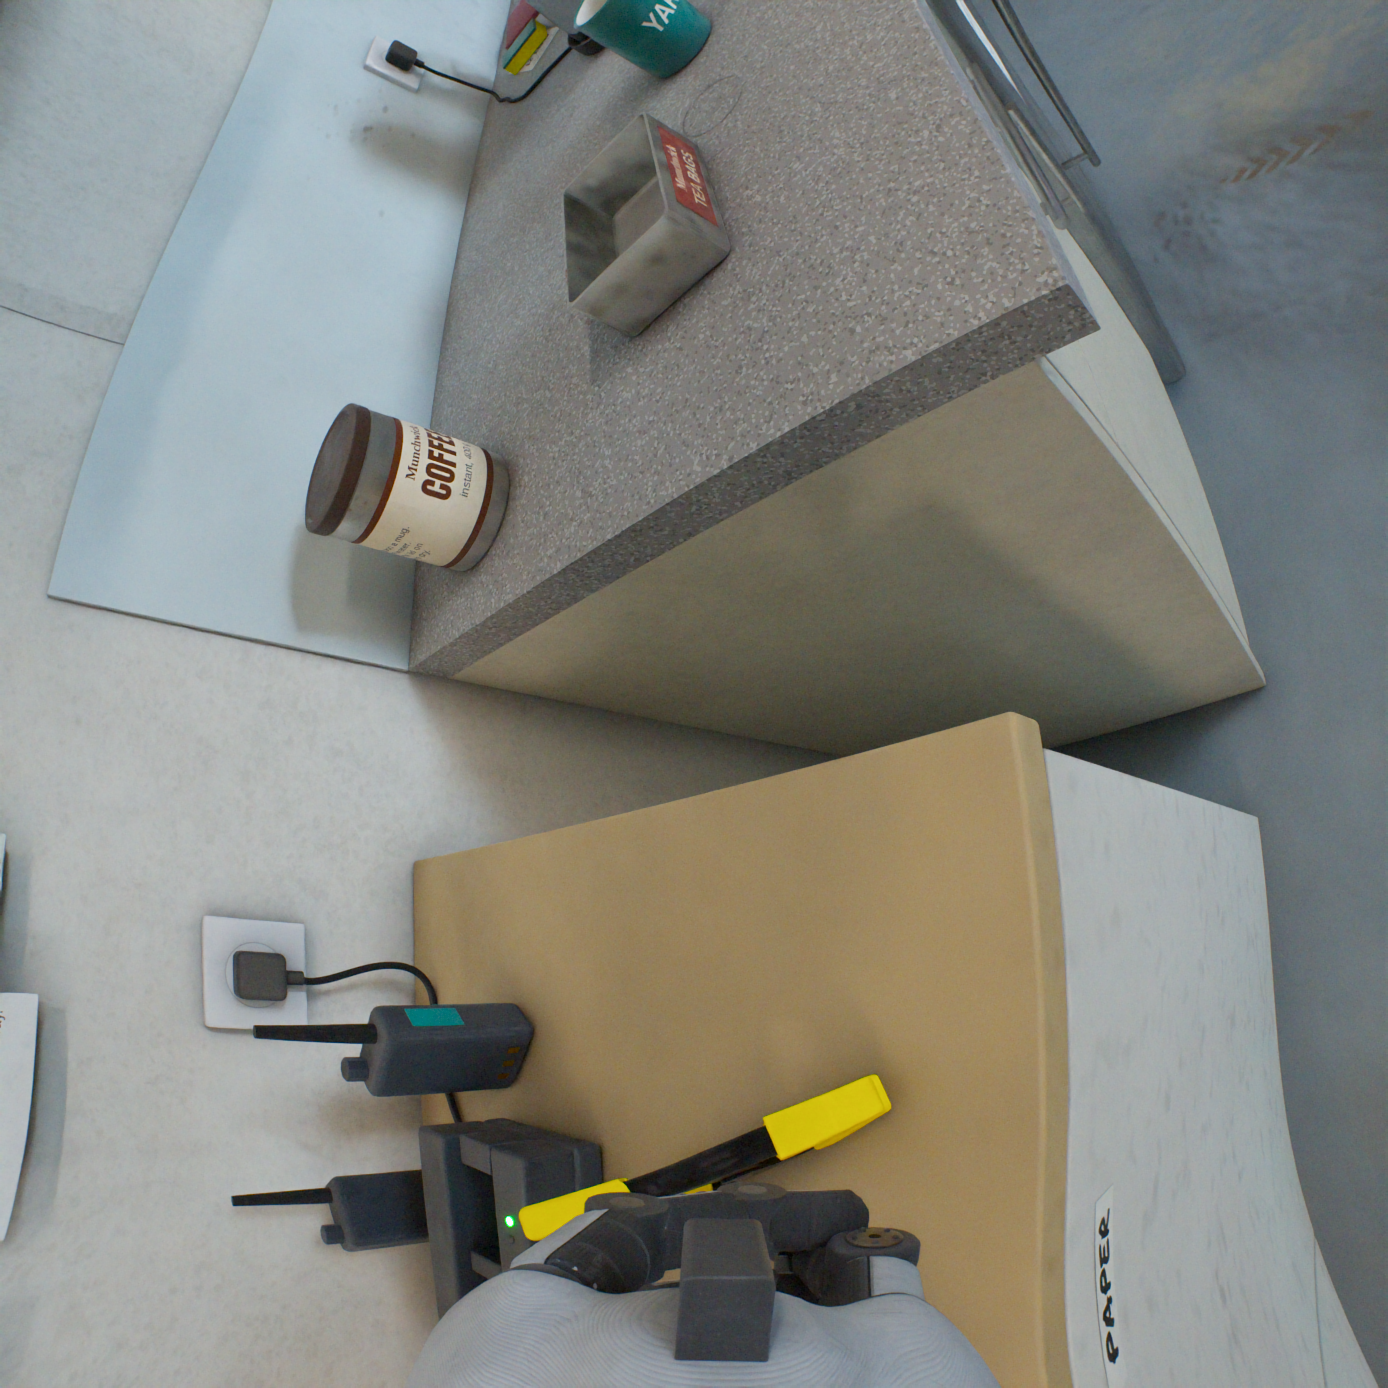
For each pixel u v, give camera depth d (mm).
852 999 329
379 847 650
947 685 825
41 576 494
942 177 343
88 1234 403
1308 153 896
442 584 681
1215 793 941
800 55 445
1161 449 622
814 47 435
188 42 668
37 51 566
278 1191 497
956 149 337
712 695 818
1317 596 849
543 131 763
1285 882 833
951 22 528
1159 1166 346
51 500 508
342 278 745
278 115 721
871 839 338
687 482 455
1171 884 430
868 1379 95
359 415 540
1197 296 1010
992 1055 275
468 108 945
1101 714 981
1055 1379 223
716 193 486
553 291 635
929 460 428
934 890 311
